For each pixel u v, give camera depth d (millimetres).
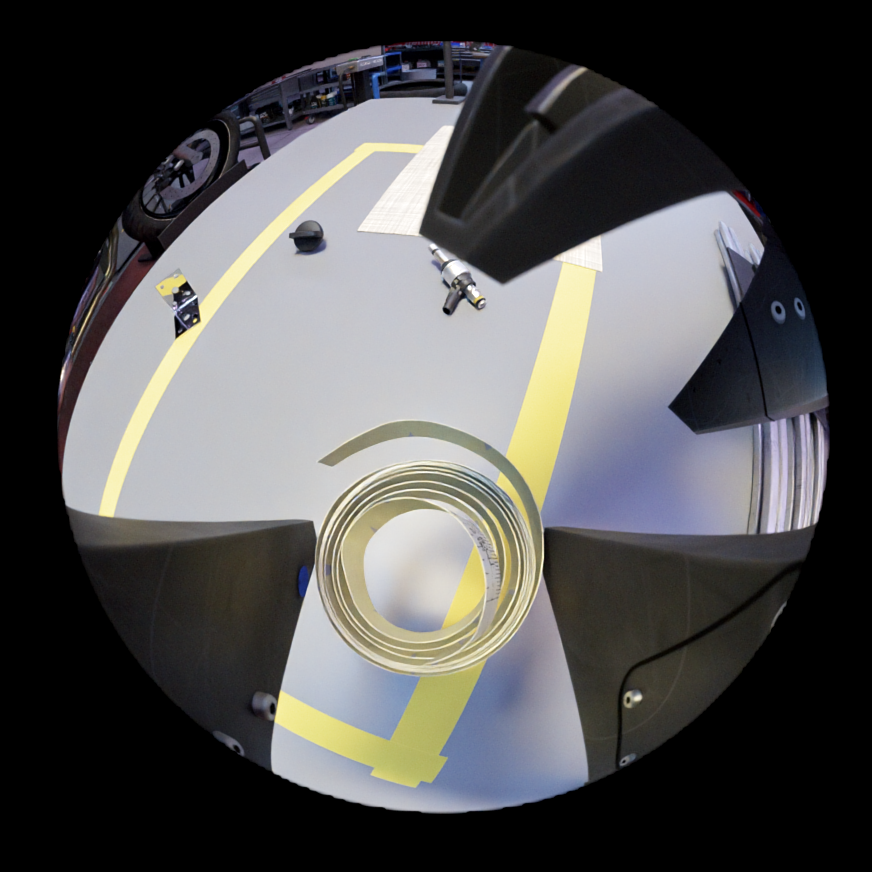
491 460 110
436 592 205
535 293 294
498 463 107
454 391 258
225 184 877
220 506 227
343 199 368
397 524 222
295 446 244
